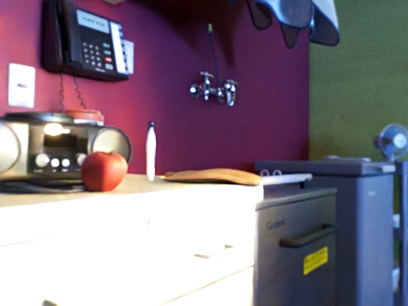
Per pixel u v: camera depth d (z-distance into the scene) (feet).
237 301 2.591
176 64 5.177
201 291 2.276
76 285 1.598
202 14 5.646
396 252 7.613
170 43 5.084
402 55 7.653
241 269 2.701
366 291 5.132
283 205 3.386
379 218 5.732
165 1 5.012
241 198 2.548
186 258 2.167
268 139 7.265
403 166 6.631
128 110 4.493
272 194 3.627
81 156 2.617
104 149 2.823
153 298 1.957
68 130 2.600
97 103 4.143
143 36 4.693
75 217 1.541
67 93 3.853
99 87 4.166
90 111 3.447
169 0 5.074
